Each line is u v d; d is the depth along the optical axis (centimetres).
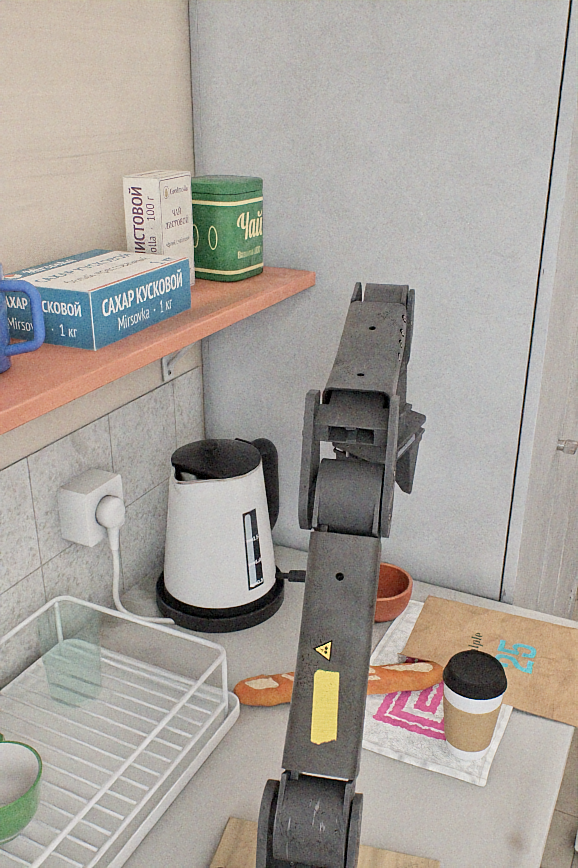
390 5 96.4
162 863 77.2
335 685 67.2
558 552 167.4
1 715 94.7
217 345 124.1
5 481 92.5
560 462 140.9
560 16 89.0
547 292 100.2
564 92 91.8
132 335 82.1
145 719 90.2
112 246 102.6
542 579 148.4
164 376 117.3
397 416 70.5
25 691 98.5
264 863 64.7
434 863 75.6
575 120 93.0
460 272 103.8
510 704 96.3
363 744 90.7
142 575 121.6
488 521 114.2
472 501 114.3
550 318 101.9
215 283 103.3
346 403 72.8
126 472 113.4
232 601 109.4
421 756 89.1
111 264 86.3
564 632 109.5
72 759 88.6
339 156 105.5
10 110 84.1
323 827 62.8
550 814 82.6
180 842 79.4
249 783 86.2
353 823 63.3
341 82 102.1
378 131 102.2
